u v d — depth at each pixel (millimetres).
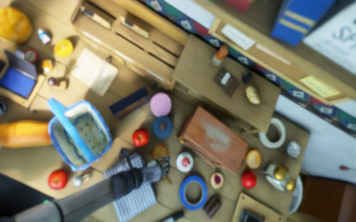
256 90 819
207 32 771
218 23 675
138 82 967
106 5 851
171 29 821
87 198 621
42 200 1302
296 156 1019
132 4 806
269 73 808
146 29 866
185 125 901
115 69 949
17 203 1282
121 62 924
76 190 878
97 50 955
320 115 900
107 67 950
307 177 1799
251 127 916
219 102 790
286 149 1045
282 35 315
